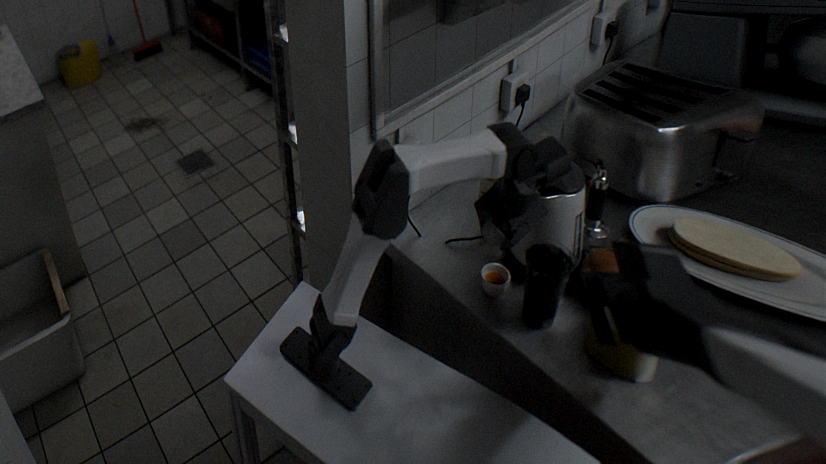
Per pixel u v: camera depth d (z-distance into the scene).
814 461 1.113
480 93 1.388
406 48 1.207
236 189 3.006
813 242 1.147
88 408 2.092
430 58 1.255
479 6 1.132
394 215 0.891
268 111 3.603
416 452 0.908
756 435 0.898
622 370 0.931
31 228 2.489
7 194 2.387
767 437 0.899
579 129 1.311
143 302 2.481
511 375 1.058
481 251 1.229
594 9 1.573
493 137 0.896
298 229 1.964
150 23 4.970
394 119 1.238
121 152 3.543
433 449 0.905
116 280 2.625
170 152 3.426
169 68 4.440
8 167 2.354
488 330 1.072
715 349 0.657
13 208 2.419
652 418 0.896
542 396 0.998
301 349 1.129
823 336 1.014
